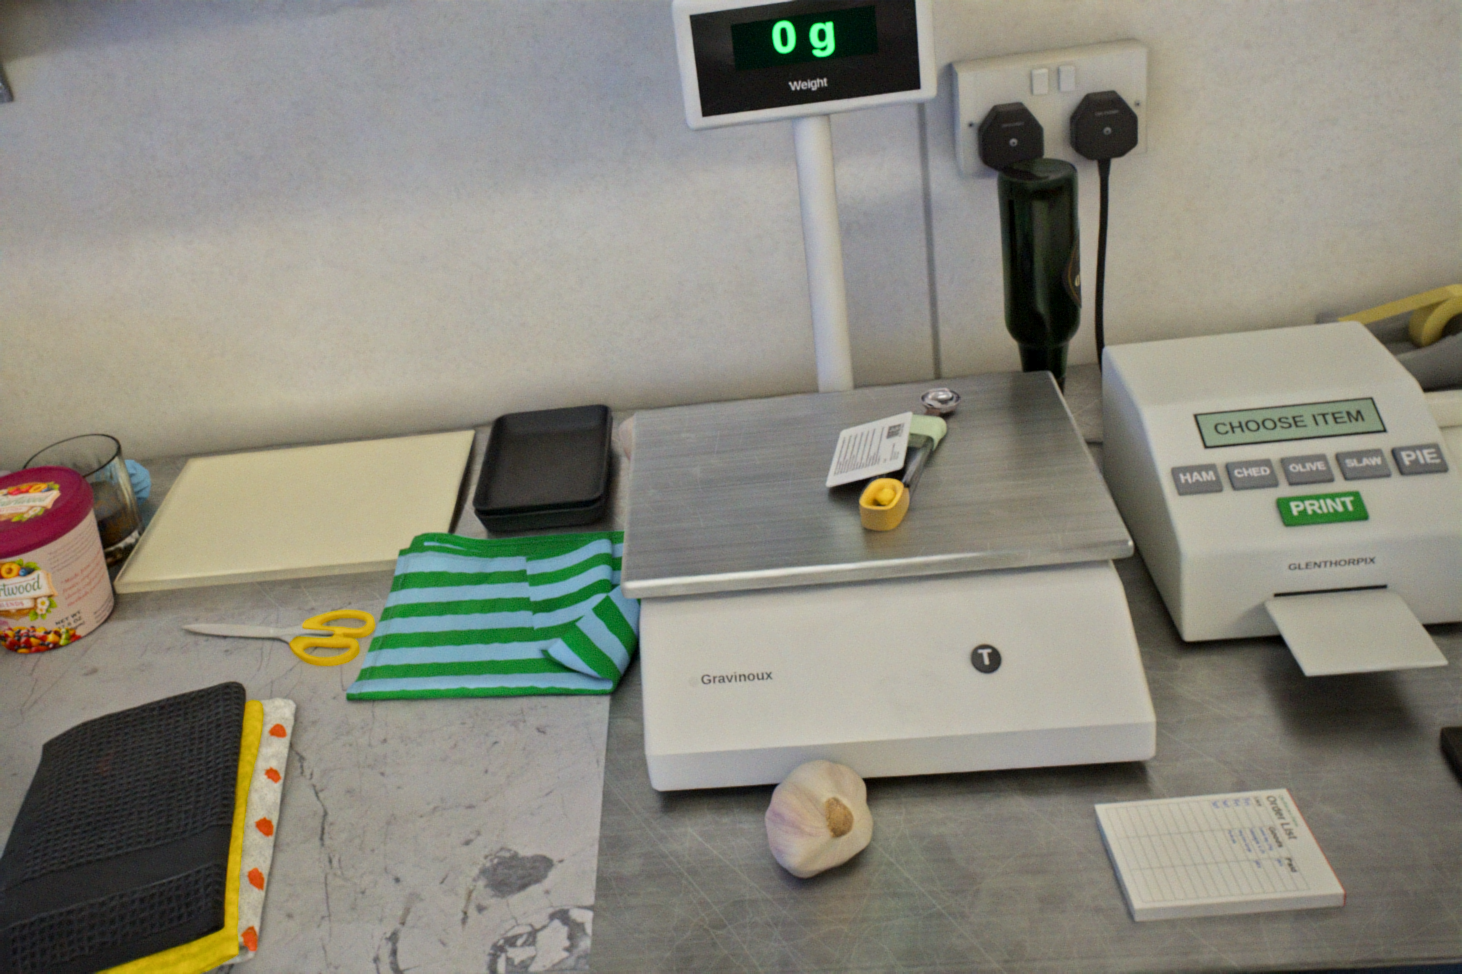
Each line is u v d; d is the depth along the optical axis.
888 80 1.016
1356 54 1.167
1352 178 1.209
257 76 1.251
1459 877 0.750
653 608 0.928
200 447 1.414
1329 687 0.887
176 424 1.405
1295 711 0.873
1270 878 0.757
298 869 0.885
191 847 0.868
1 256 1.344
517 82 1.234
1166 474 0.945
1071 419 1.018
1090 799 0.837
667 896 0.822
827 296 1.093
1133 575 1.015
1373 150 1.198
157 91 1.264
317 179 1.286
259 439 1.404
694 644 0.905
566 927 0.812
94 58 1.256
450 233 1.297
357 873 0.874
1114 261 1.257
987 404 1.054
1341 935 0.730
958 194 1.243
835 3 0.997
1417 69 1.168
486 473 1.238
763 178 1.252
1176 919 0.754
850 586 0.916
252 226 1.311
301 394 1.379
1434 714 0.854
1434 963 0.710
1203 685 0.906
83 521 1.136
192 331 1.361
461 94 1.243
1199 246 1.245
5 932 0.837
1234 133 1.202
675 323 1.316
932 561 0.898
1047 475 0.959
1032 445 0.995
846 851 0.806
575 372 1.345
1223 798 0.810
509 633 1.060
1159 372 1.017
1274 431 0.949
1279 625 0.895
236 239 1.317
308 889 0.869
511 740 0.960
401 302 1.330
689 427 1.093
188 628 1.132
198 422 1.402
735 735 0.868
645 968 0.779
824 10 0.999
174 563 1.213
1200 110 1.196
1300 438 0.943
